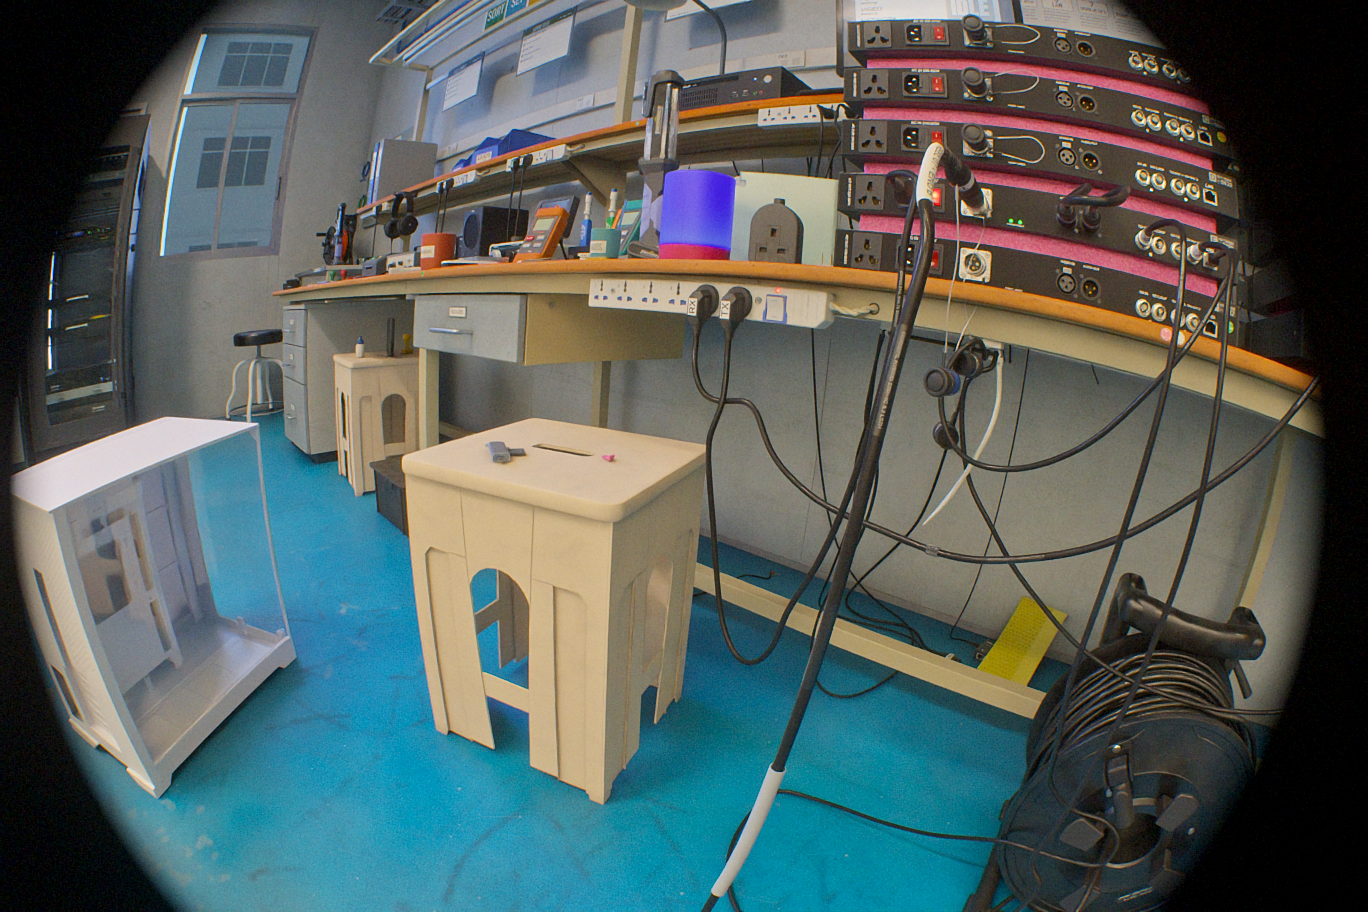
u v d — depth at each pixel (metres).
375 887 0.515
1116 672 0.447
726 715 0.954
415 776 0.725
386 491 1.592
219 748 0.647
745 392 1.570
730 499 1.661
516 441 0.817
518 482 0.644
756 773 0.815
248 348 2.832
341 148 2.876
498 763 0.786
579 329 1.067
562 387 2.050
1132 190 0.366
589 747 0.711
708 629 1.233
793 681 1.060
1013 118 0.433
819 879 0.609
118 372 1.702
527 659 1.065
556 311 1.017
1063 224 0.414
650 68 1.557
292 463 2.066
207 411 2.706
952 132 0.463
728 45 1.367
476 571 0.705
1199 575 0.848
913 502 1.312
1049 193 0.422
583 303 1.058
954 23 0.414
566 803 0.727
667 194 0.717
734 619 1.280
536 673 0.710
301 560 1.310
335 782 0.669
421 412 1.350
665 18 1.352
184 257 2.321
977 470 1.195
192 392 2.597
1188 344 0.301
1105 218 0.392
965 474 0.520
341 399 1.933
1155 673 0.460
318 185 2.856
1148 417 0.906
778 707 0.981
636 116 1.632
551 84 1.854
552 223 1.228
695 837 0.685
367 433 1.771
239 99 2.212
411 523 0.732
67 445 1.545
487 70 2.103
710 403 1.651
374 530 1.551
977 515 1.210
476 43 2.140
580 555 0.638
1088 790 0.430
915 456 1.291
